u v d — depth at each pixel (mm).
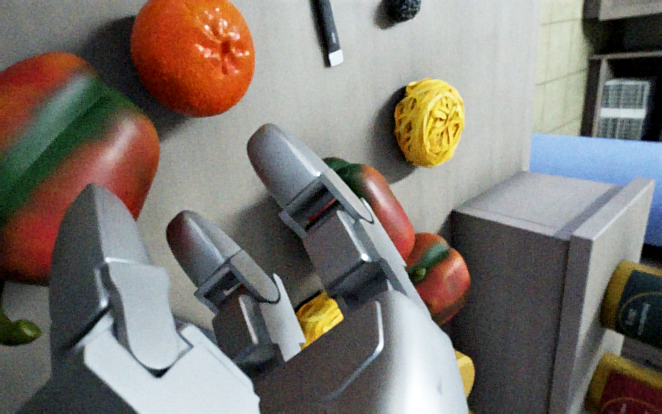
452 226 430
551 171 1897
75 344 85
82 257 88
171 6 168
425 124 308
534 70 477
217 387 84
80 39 183
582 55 2407
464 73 385
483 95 416
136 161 153
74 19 180
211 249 168
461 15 362
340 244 140
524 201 422
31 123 131
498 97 436
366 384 97
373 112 316
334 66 281
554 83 2239
